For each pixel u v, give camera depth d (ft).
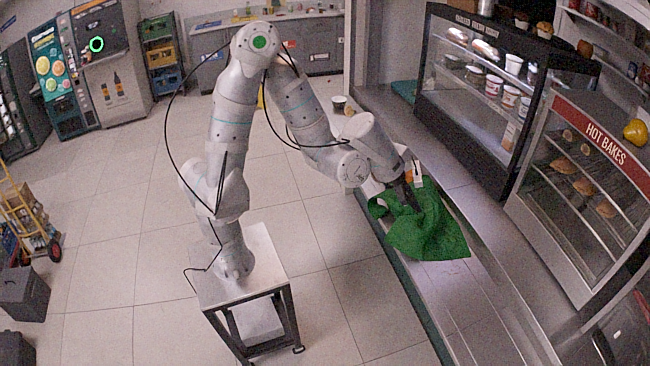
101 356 4.557
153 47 11.869
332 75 14.212
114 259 6.426
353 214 7.575
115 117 11.023
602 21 4.772
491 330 2.533
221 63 12.123
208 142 2.321
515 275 2.776
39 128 10.714
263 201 7.932
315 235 7.107
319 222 7.397
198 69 11.950
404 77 6.249
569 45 2.698
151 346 4.931
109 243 6.788
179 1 11.031
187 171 2.603
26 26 7.933
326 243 6.935
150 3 10.563
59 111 10.169
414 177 2.909
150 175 8.827
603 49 4.814
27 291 4.461
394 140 4.931
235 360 4.910
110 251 6.599
